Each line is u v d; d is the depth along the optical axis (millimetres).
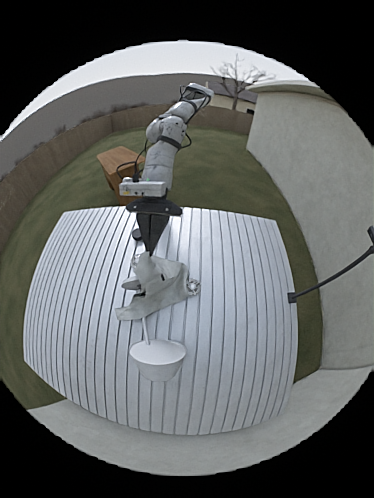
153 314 550
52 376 303
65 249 688
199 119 5346
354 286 650
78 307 534
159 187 223
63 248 696
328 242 1166
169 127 212
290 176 1856
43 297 526
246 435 229
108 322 521
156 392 380
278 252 711
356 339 371
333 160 693
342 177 659
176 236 738
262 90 1174
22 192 1852
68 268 629
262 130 2340
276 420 274
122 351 462
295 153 1487
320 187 1161
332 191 936
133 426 250
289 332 494
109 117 4576
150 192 231
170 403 353
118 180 1318
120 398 340
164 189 240
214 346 489
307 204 1549
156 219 317
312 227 1495
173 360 345
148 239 343
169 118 203
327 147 679
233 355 476
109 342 475
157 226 324
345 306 736
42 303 508
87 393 315
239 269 656
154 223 322
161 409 332
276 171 2304
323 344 895
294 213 1936
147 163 261
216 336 510
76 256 673
